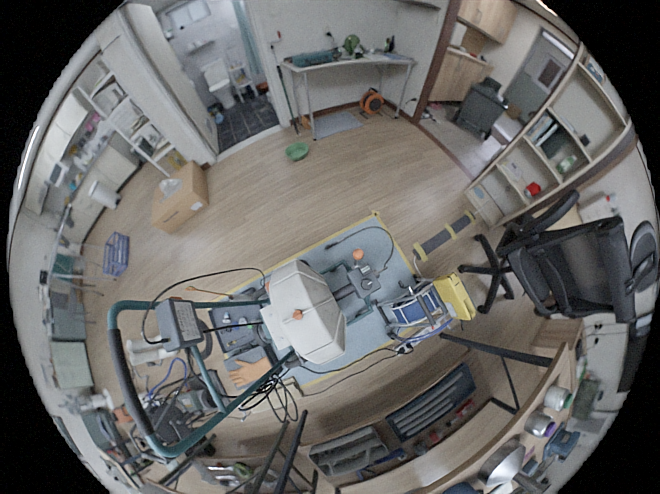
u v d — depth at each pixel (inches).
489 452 5.09
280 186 50.78
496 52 29.06
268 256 44.16
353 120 60.11
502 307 36.87
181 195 41.43
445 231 44.34
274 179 51.82
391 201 47.85
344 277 41.94
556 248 13.99
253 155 56.35
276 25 21.76
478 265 41.21
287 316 16.12
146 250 46.87
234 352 36.76
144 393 28.06
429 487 5.01
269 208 48.51
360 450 18.41
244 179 52.75
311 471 25.11
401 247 43.68
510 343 33.12
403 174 50.93
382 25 28.23
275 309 16.81
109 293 41.48
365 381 34.26
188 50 33.70
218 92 59.55
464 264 41.54
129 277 43.66
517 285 38.31
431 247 43.01
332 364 35.87
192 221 49.00
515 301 36.88
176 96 27.78
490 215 42.67
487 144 58.52
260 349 32.98
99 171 39.25
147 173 62.93
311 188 49.98
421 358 35.11
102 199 46.05
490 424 25.00
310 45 31.93
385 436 20.71
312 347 16.11
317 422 31.02
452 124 62.03
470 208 46.87
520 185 28.98
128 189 61.69
